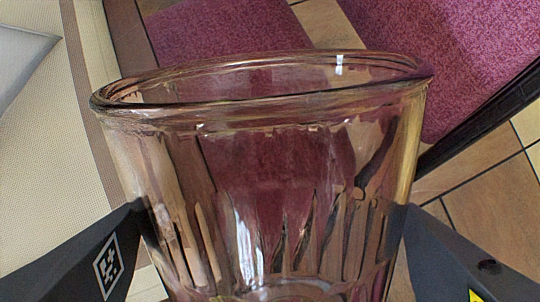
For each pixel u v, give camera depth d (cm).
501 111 41.5
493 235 103.0
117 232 10.8
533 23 32.5
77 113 28.5
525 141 109.7
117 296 10.9
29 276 8.2
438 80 46.3
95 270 9.6
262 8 63.0
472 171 107.1
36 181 27.3
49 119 28.4
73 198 27.2
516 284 8.0
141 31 30.6
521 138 109.9
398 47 50.2
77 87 29.0
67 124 28.3
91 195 27.3
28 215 26.7
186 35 61.2
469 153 108.2
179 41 60.9
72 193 27.2
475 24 38.6
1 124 28.3
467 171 107.0
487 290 7.9
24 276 8.1
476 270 8.7
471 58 40.8
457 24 40.7
